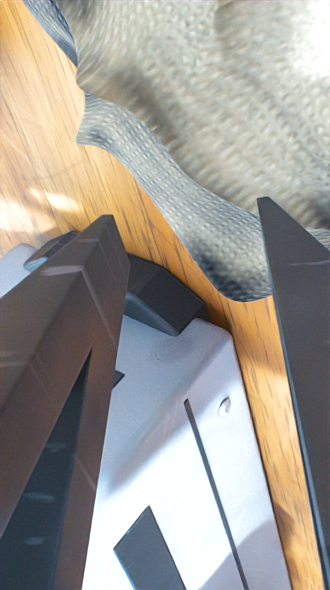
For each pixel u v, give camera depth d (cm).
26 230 25.4
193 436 20.4
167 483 20.1
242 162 11.9
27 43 18.5
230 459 22.5
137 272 21.2
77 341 8.8
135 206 20.2
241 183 11.9
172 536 21.2
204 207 14.6
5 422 7.1
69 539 8.6
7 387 7.2
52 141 20.7
